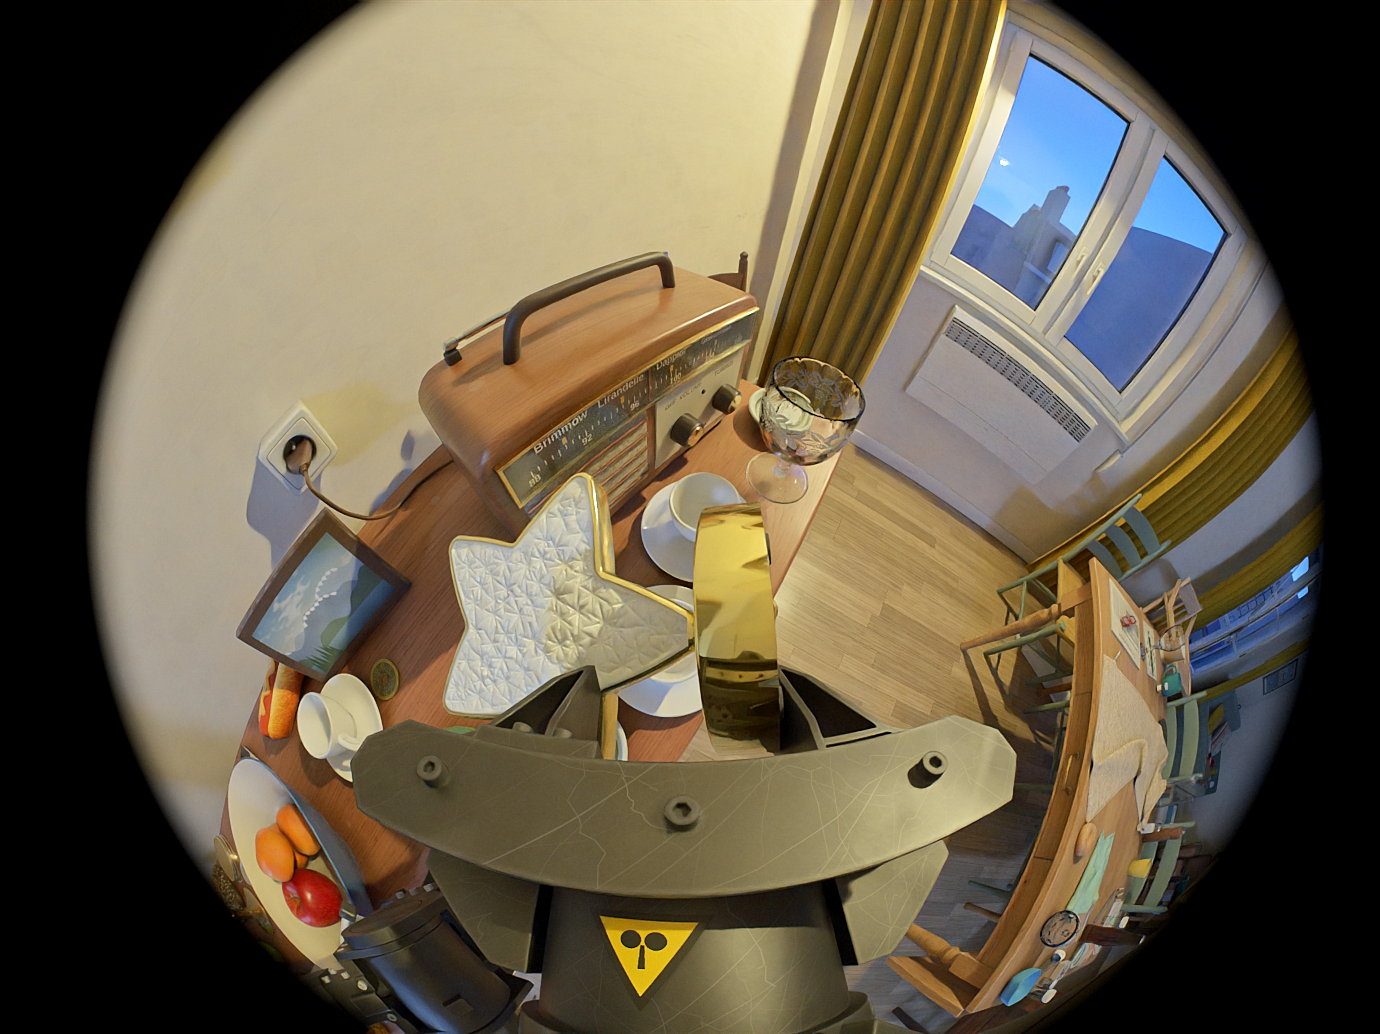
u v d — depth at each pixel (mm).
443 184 180
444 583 294
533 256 356
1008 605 1337
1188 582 497
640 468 332
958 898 572
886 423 1536
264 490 161
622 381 222
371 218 141
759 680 75
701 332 265
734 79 315
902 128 462
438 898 70
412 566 295
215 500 97
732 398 358
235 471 118
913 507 1566
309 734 135
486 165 202
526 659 120
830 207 811
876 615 1255
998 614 1306
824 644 1178
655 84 247
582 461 247
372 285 191
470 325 341
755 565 84
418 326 274
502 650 123
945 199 583
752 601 80
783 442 304
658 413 295
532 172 255
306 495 220
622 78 208
